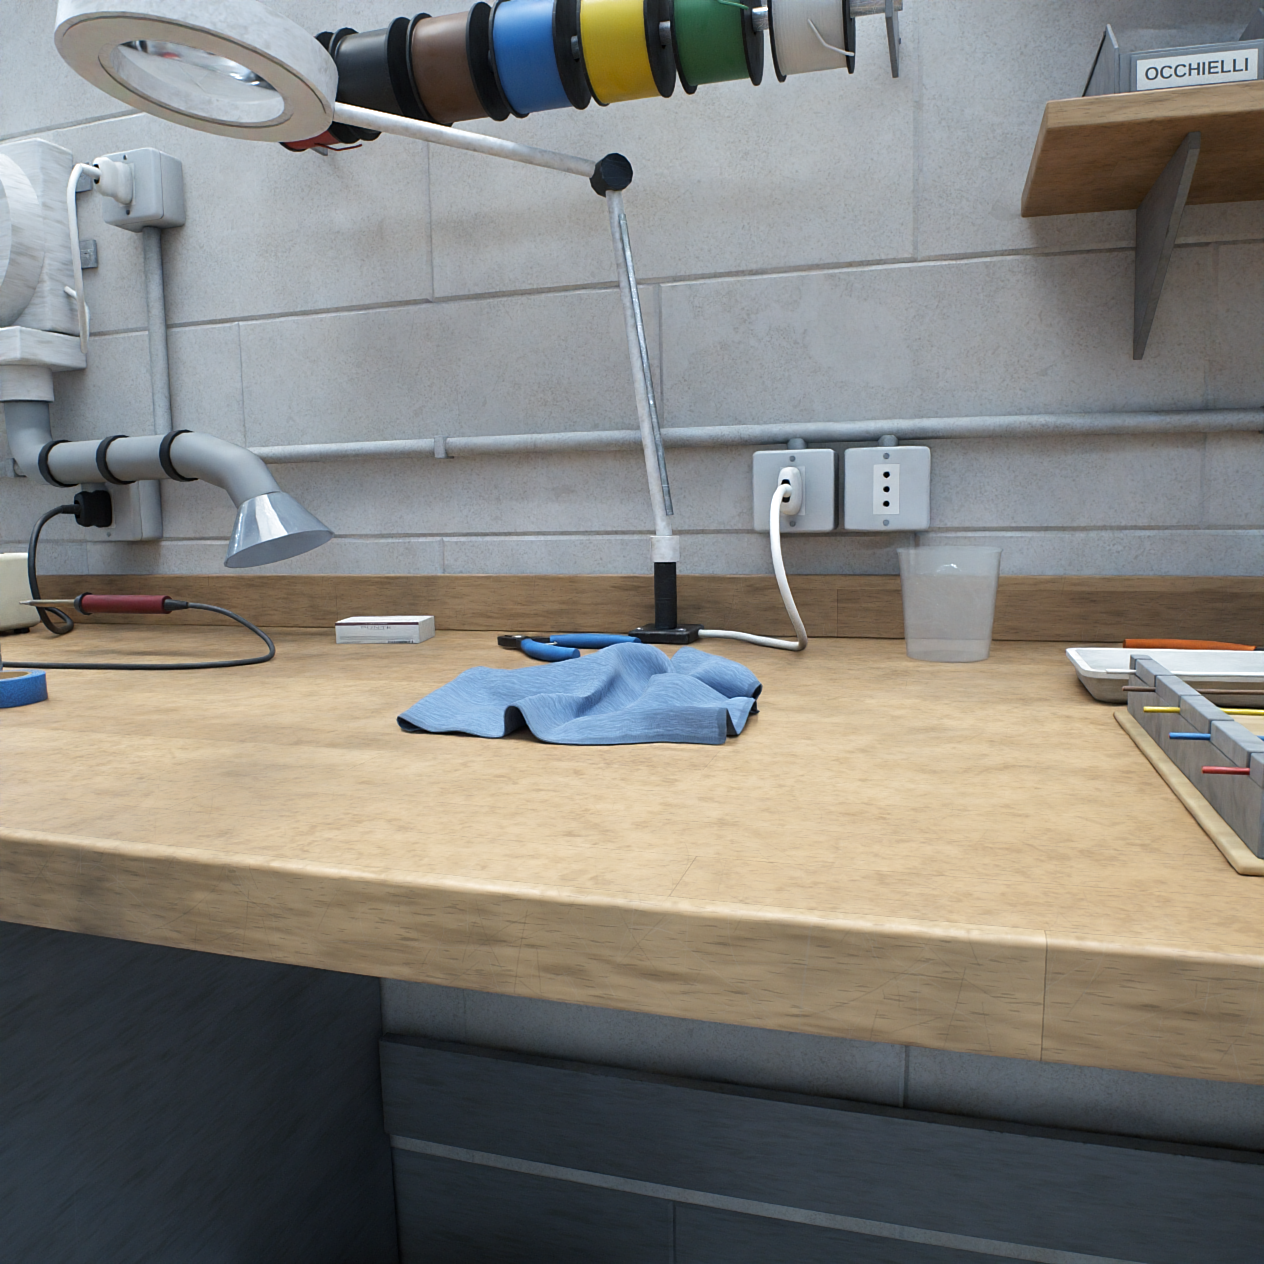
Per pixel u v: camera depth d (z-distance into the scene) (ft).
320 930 1.206
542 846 1.266
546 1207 3.831
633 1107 3.514
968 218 2.962
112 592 3.963
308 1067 3.418
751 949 1.050
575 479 3.421
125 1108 2.620
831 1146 3.318
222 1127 2.993
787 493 2.861
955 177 2.957
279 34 2.368
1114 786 1.471
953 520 3.085
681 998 1.080
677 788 1.515
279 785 1.569
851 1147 3.298
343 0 3.445
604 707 2.030
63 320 3.823
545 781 1.568
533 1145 3.654
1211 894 1.059
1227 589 2.821
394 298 3.529
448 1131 3.755
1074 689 2.227
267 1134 3.202
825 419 3.158
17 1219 2.291
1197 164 2.427
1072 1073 3.189
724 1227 3.620
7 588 3.623
